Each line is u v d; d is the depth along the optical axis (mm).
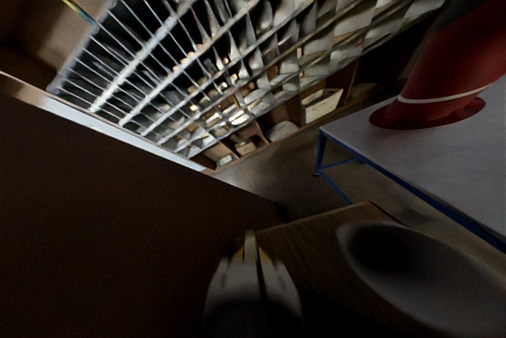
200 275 166
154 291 121
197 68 966
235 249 241
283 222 826
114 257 114
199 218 231
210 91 1135
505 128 231
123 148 195
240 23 720
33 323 72
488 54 185
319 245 180
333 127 454
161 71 923
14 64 641
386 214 167
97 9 648
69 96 766
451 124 278
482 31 162
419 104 279
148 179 196
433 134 283
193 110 1252
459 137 257
